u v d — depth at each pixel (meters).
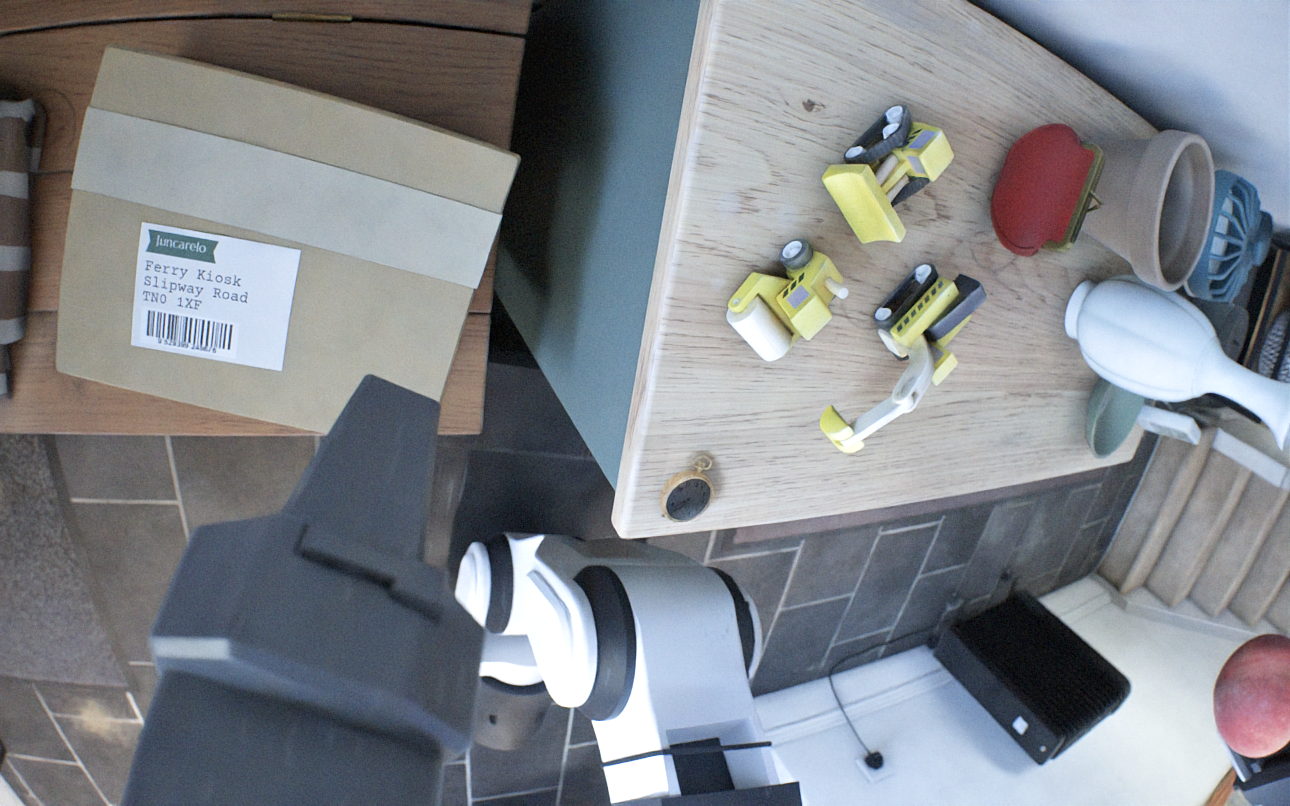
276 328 0.339
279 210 0.314
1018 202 0.349
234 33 0.356
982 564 1.933
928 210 0.364
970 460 0.486
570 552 0.645
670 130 0.335
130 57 0.244
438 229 0.354
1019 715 1.518
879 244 0.361
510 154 0.353
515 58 0.443
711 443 0.374
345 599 0.083
